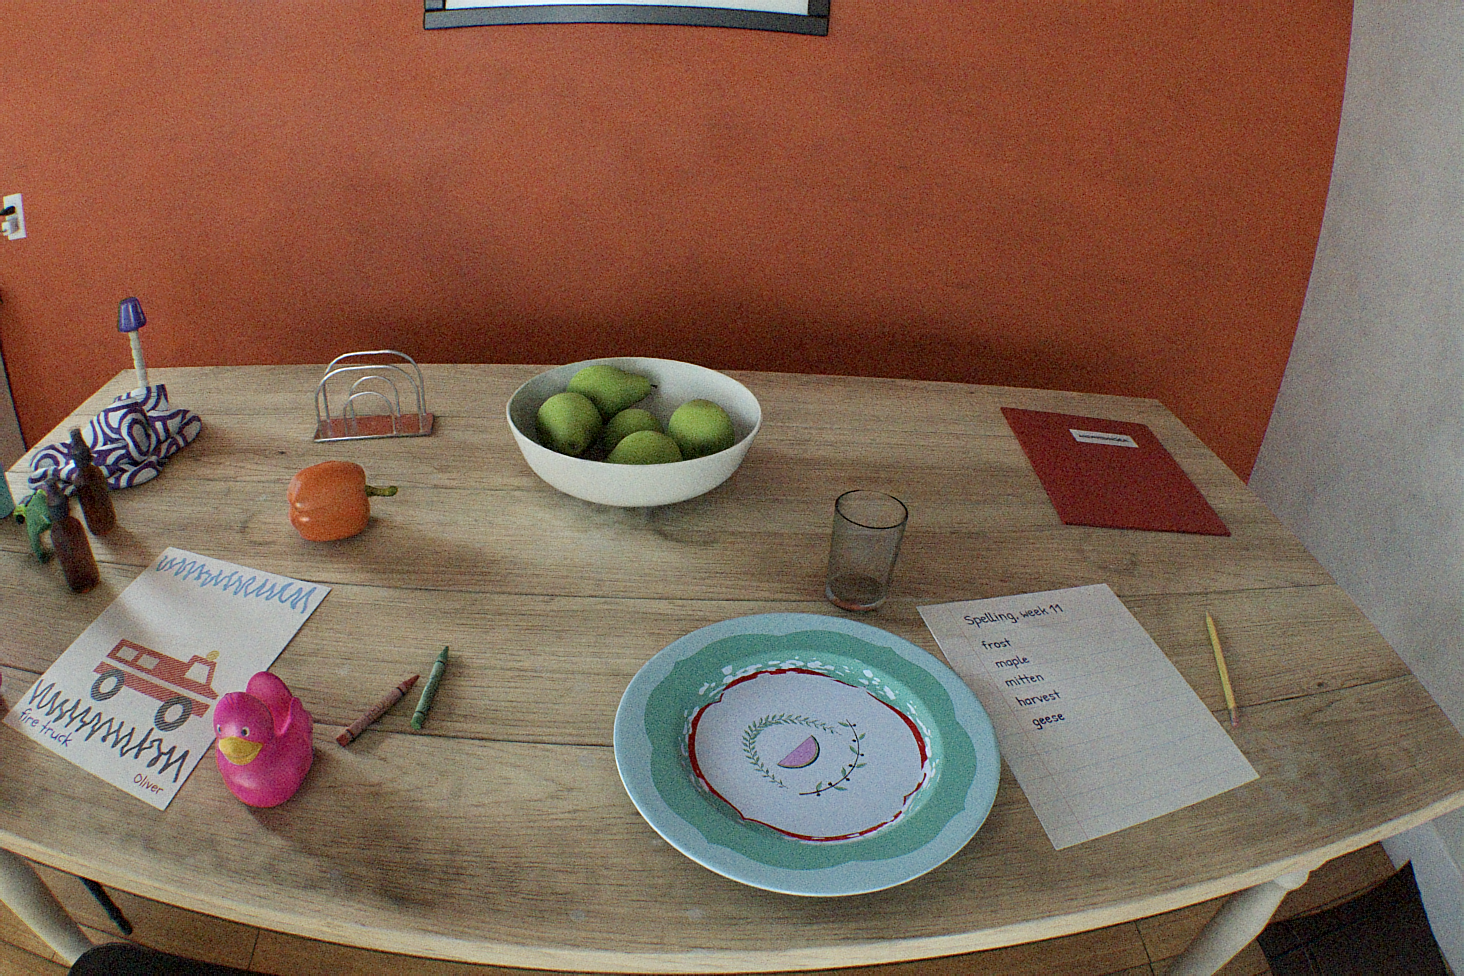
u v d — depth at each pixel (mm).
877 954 434
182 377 1062
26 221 1357
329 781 499
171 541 712
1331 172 1475
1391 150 1252
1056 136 1461
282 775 465
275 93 1322
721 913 446
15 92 1193
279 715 501
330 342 1603
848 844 475
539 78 1371
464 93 1372
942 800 505
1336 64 1332
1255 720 588
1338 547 1535
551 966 424
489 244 1529
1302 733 569
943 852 463
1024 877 469
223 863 419
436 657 623
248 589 664
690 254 1567
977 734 556
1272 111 1408
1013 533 839
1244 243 1576
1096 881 461
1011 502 896
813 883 443
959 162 1490
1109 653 670
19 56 1152
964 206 1536
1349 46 1304
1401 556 1314
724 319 1639
